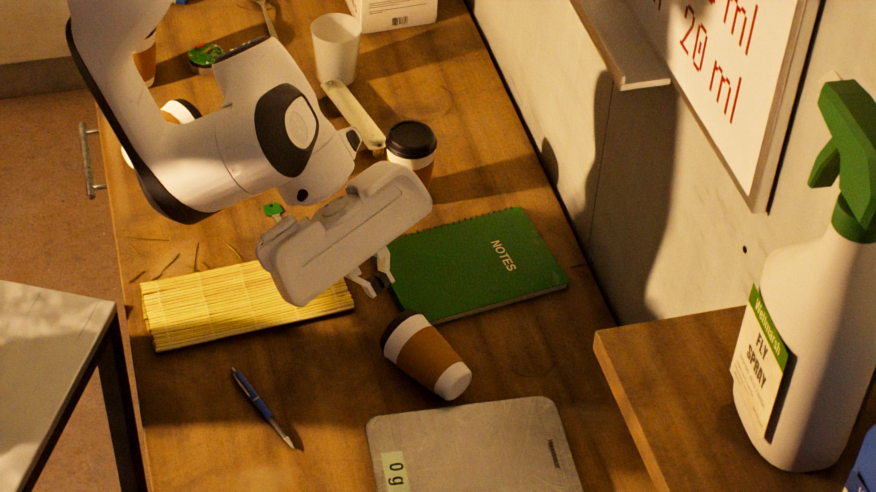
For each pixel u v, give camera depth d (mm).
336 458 1603
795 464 1043
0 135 3366
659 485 1057
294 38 2163
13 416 1614
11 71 3413
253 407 1651
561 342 1738
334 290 1773
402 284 1783
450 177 1947
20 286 1758
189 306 1750
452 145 1996
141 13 1329
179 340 1705
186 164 1457
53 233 3136
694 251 1508
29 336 1700
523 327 1754
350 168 1571
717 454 1066
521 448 1598
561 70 1852
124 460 1923
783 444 1034
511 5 2028
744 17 1270
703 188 1459
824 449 1034
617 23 1521
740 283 1405
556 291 1797
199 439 1616
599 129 1742
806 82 1212
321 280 1594
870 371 986
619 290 1760
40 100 3463
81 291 3014
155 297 1757
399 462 1579
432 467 1576
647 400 1101
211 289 1772
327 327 1744
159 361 1697
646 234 1639
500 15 2090
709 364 1130
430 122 2030
